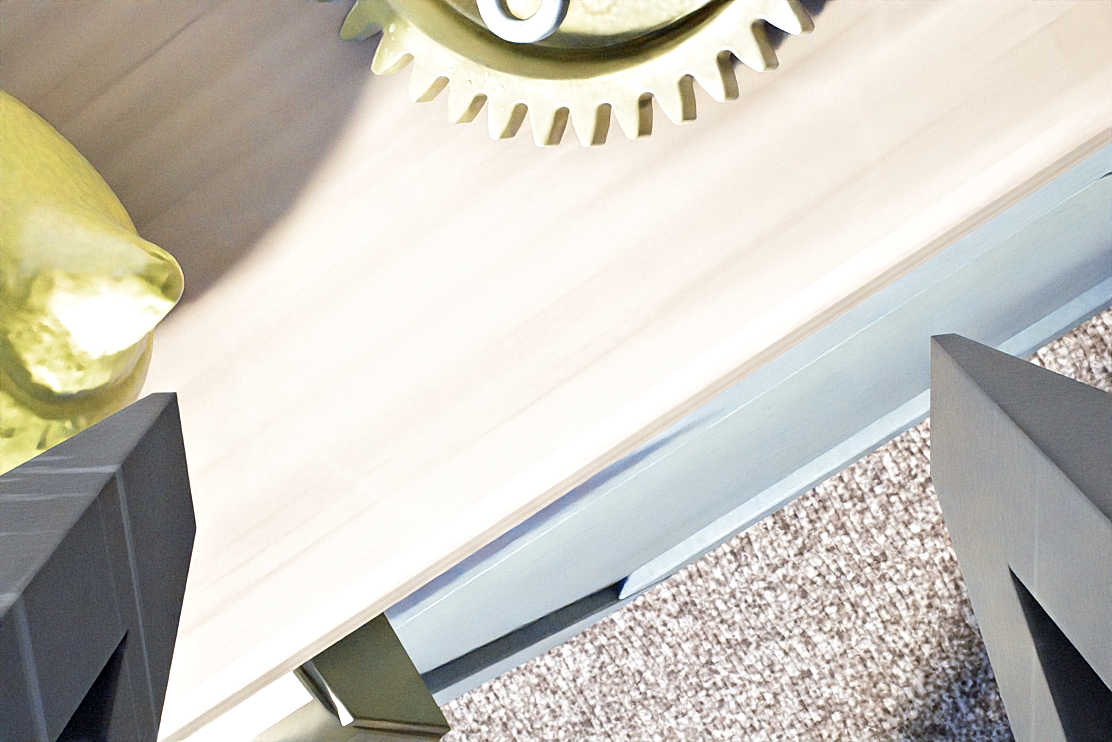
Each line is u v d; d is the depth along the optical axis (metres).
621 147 0.313
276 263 0.333
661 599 1.212
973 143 0.296
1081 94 0.291
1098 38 0.290
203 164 0.335
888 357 0.715
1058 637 0.154
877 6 0.299
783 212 0.306
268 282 0.334
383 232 0.326
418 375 0.327
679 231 0.311
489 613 0.788
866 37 0.300
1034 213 0.467
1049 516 0.147
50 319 0.301
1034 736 0.156
